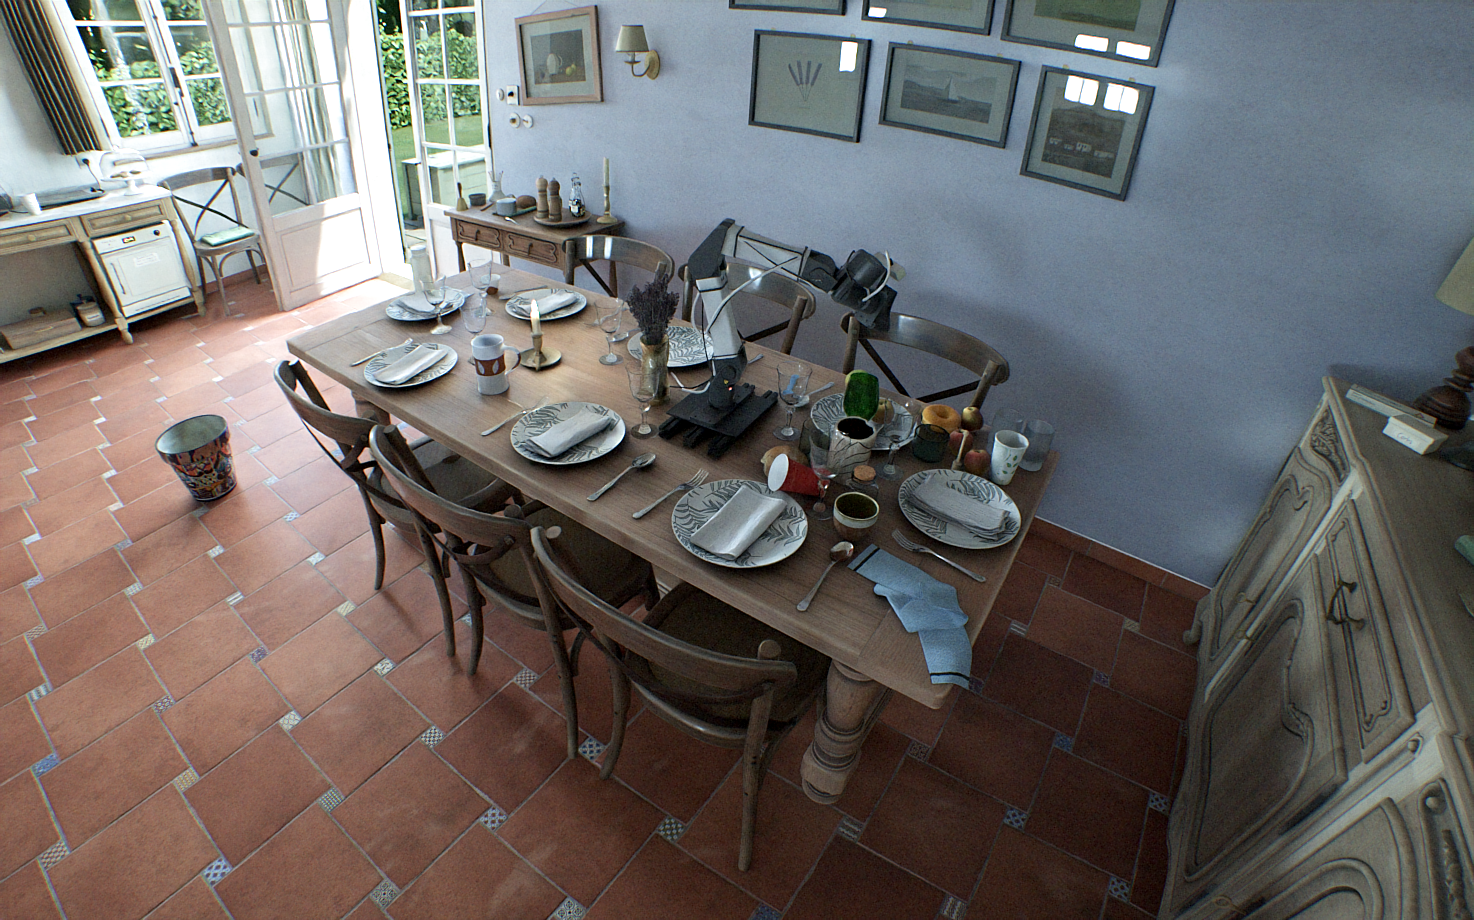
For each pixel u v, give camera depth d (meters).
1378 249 1.552
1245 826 1.093
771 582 1.255
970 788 1.726
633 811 1.632
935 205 2.252
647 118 2.716
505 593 1.473
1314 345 1.753
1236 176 1.681
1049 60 1.819
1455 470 1.222
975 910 1.449
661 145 2.746
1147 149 1.788
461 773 1.667
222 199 4.149
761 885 1.494
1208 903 1.101
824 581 1.265
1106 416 2.252
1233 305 1.846
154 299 3.659
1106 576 2.443
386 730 1.742
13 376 3.217
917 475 1.522
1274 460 1.967
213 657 1.855
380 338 2.002
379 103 4.092
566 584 1.056
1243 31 1.506
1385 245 1.539
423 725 1.771
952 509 1.423
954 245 2.283
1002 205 2.123
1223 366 1.943
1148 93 1.686
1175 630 2.221
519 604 1.574
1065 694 1.991
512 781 1.666
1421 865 0.661
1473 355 1.329
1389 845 0.708
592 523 1.392
